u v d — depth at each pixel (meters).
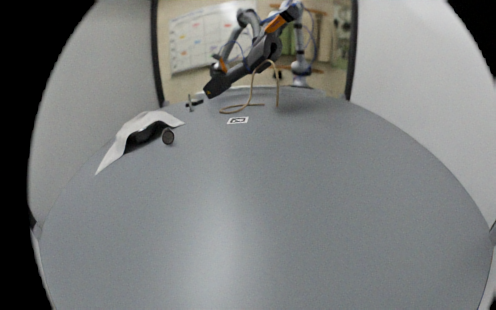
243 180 0.151
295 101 0.532
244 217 0.116
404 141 0.308
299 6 0.359
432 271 0.062
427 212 0.112
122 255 0.075
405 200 0.129
